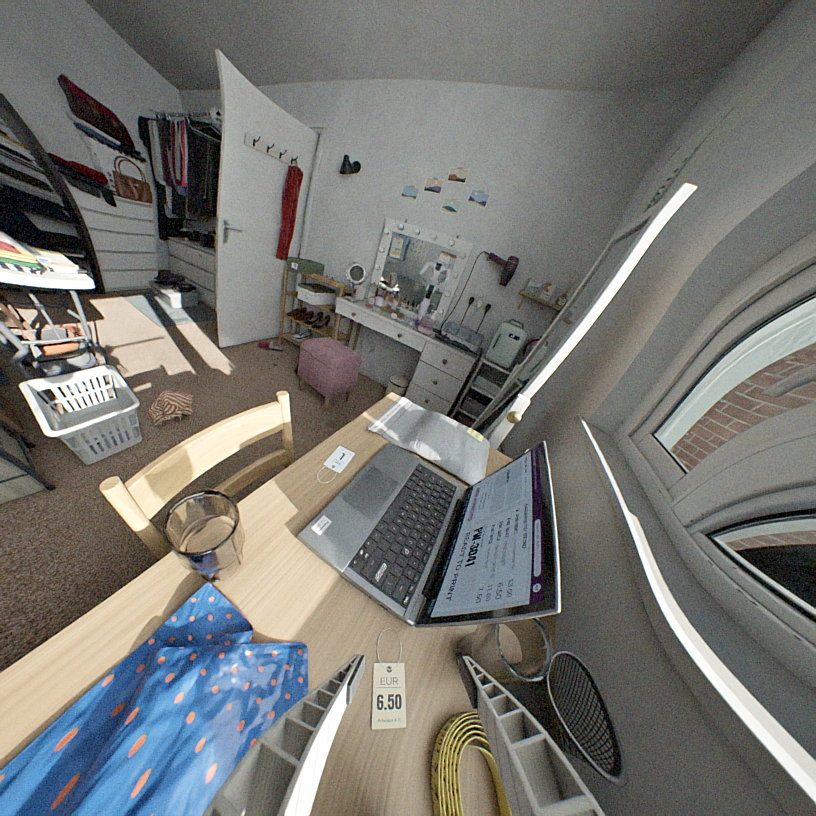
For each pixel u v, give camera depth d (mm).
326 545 343
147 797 131
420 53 1085
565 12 809
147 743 140
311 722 55
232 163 1343
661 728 189
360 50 1175
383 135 1533
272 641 236
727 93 711
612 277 493
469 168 1408
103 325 1775
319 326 2281
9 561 579
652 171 918
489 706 56
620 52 848
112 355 1514
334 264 2185
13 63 1670
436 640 286
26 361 1139
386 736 188
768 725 161
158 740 141
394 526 404
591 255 1298
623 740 203
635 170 1003
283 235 1936
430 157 1479
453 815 157
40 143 1776
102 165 1880
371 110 1477
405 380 2080
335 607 291
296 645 239
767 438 278
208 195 2239
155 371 1552
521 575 224
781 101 490
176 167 1981
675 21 784
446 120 1320
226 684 174
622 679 222
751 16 773
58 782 141
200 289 2701
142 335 1855
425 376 1733
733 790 166
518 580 222
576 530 492
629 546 305
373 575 327
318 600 292
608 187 1093
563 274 1424
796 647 205
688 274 444
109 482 264
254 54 1435
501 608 209
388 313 1797
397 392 2070
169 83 2097
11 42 1658
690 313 464
